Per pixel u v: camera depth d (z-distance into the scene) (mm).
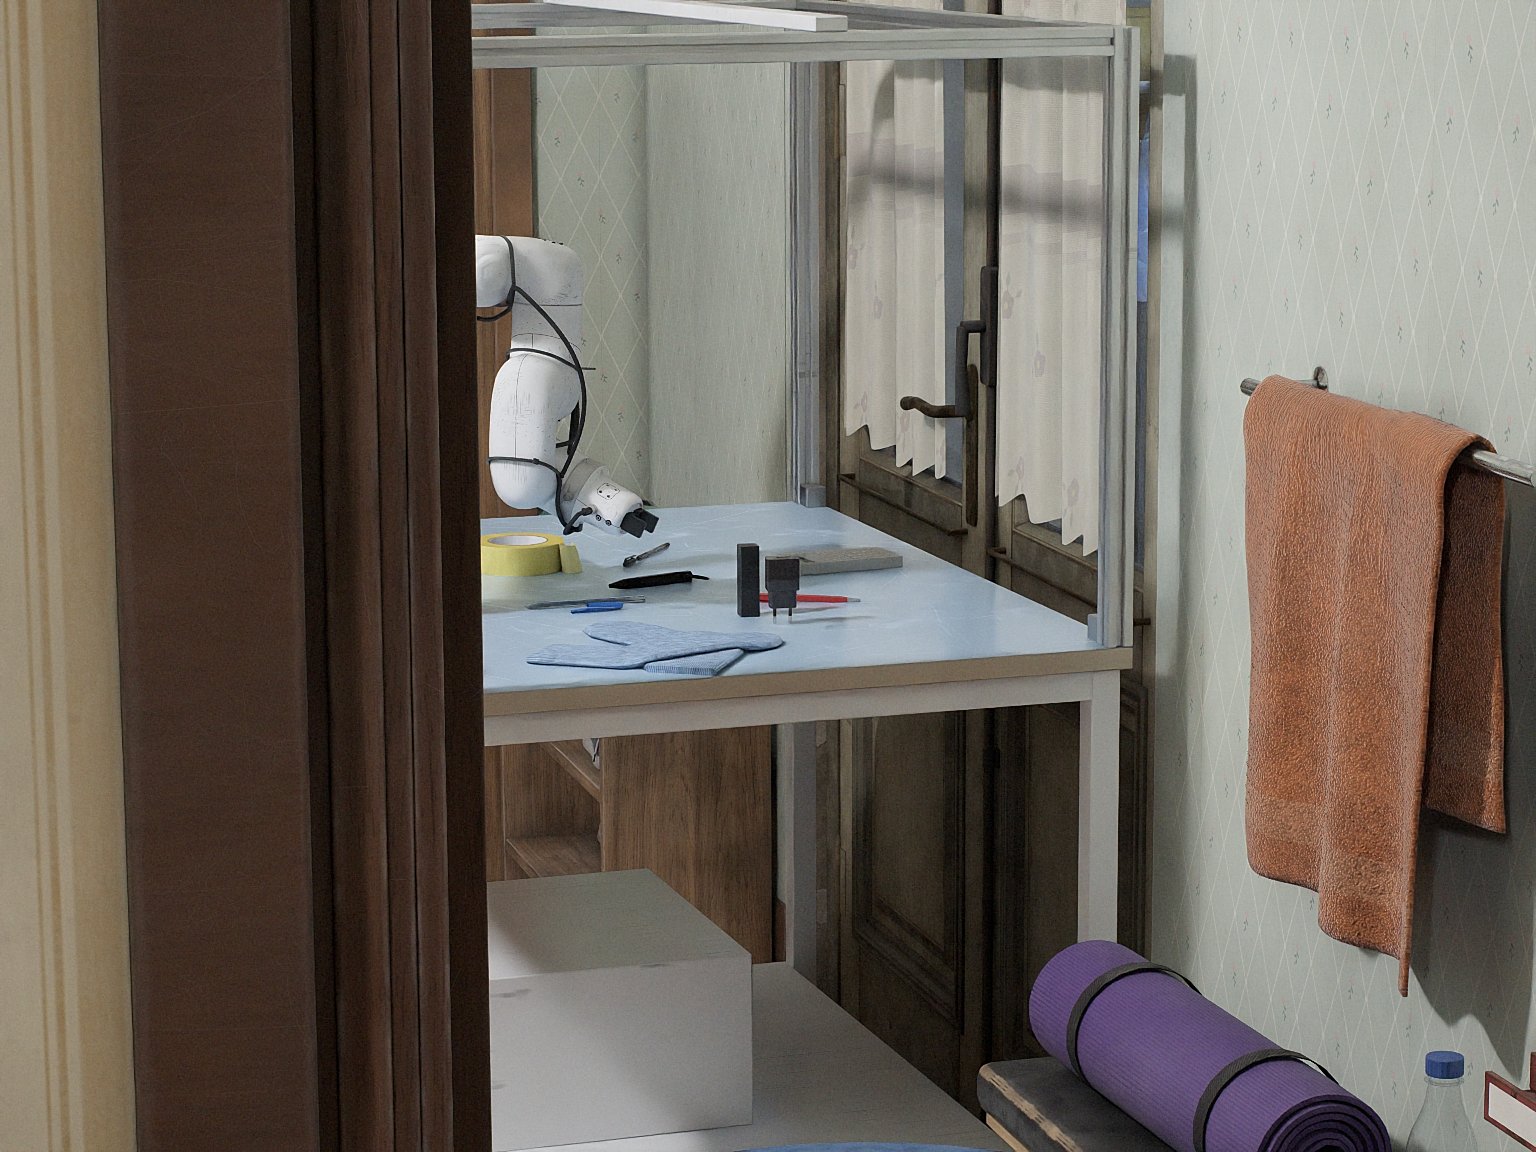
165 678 1409
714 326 5985
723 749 5737
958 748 5068
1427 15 3510
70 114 1379
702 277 6039
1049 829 4757
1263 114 3884
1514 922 3438
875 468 5370
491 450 4312
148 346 1387
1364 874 3526
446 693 1611
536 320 4316
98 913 1432
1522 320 3362
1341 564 3569
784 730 5722
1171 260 4148
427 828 1530
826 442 5578
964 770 5056
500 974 4413
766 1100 4620
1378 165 3629
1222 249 4006
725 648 4092
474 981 1637
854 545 4777
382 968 1524
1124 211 4058
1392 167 3599
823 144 5506
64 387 1395
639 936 4570
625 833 5717
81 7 1374
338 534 1489
